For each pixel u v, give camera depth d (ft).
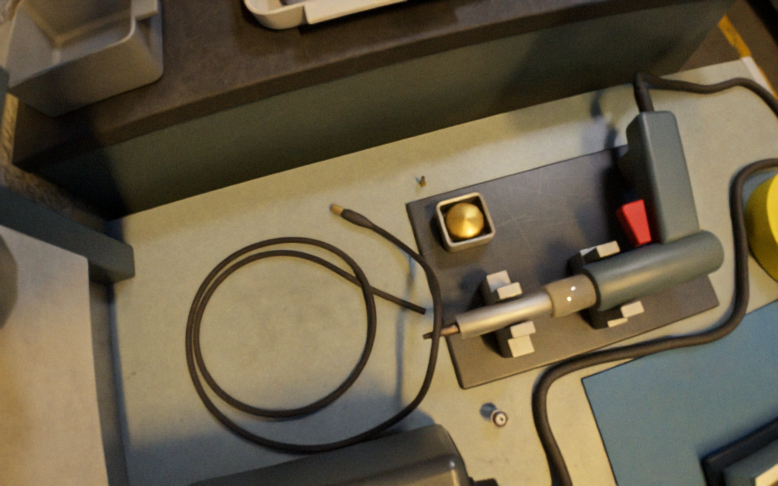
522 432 0.989
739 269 1.050
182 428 1.036
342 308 1.105
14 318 0.651
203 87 0.948
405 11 0.979
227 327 1.108
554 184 1.153
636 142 1.010
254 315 1.114
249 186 1.229
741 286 1.031
